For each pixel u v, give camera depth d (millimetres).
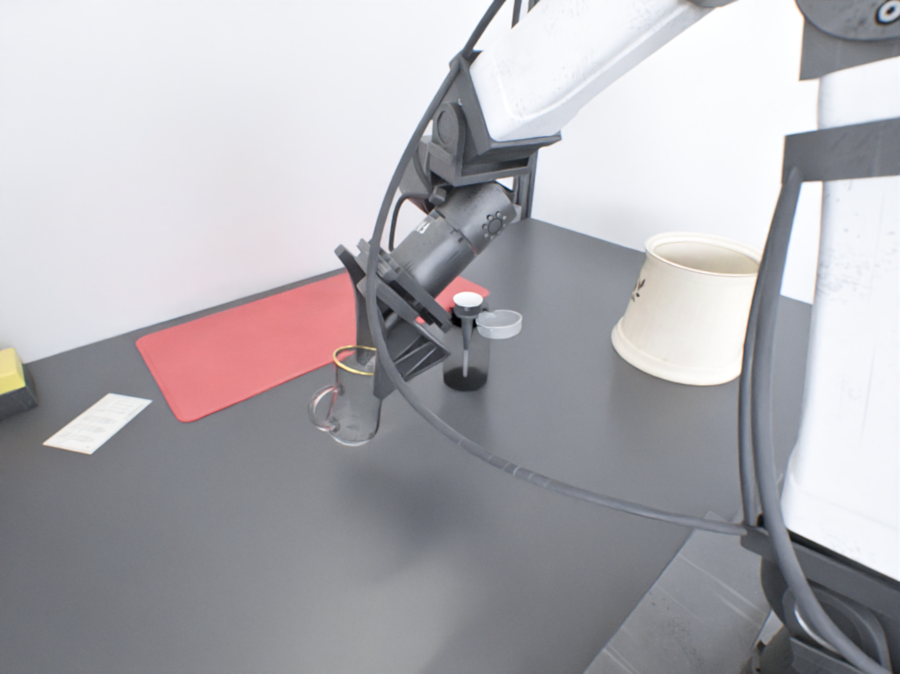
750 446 212
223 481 455
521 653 327
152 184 633
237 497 439
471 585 368
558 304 770
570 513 425
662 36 227
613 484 454
